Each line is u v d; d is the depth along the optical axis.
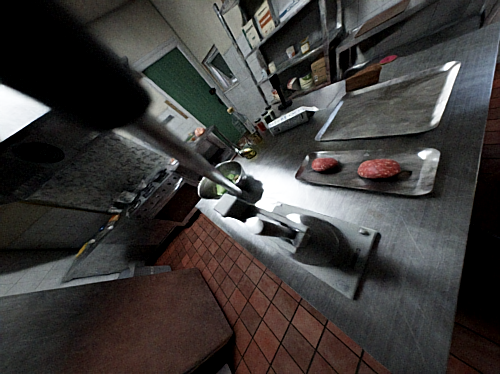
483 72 0.306
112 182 1.754
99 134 1.517
